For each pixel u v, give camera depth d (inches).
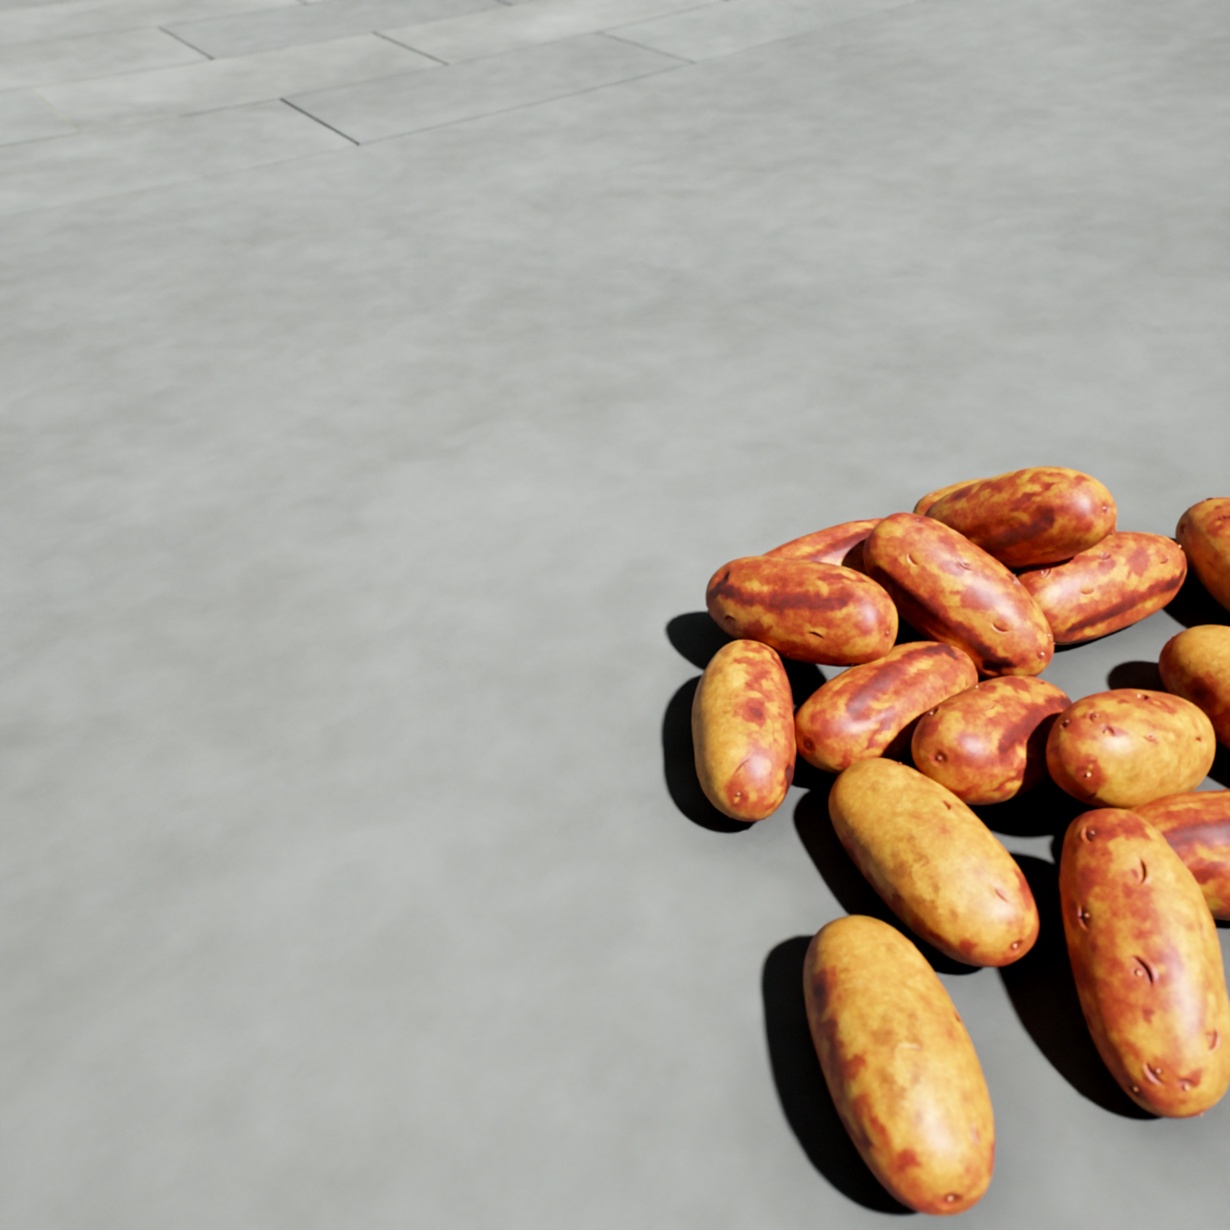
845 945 20.43
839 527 30.05
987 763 22.97
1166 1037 19.20
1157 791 22.90
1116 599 28.34
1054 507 27.06
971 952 21.25
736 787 24.05
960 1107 18.10
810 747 25.18
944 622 27.29
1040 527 27.36
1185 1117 19.46
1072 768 22.49
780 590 26.80
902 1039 18.63
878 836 22.62
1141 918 20.03
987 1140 18.11
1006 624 26.76
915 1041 18.61
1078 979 20.57
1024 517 27.60
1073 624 28.13
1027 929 21.17
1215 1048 19.15
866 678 25.51
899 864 22.03
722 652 26.77
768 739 24.40
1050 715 24.54
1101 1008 19.87
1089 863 21.02
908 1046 18.54
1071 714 22.94
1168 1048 19.16
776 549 29.95
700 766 24.93
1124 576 28.41
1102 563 28.39
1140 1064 19.32
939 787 23.23
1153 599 29.04
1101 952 20.12
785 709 25.29
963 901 21.20
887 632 25.85
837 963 20.20
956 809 22.53
